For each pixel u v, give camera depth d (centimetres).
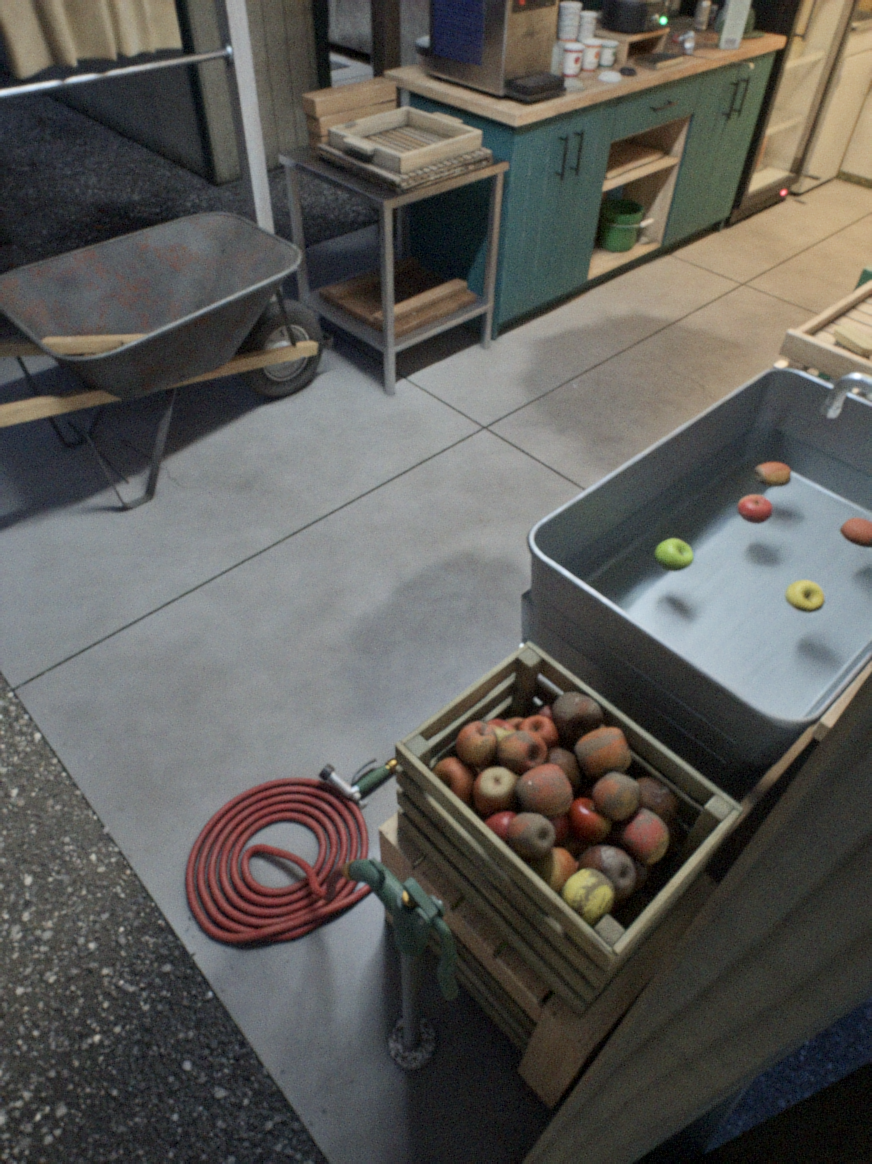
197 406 312.1
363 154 273.9
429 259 356.6
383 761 202.2
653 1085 18.4
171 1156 144.4
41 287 261.1
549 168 311.3
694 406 318.1
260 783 197.2
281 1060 155.2
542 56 292.7
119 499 272.0
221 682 218.7
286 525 264.2
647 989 16.4
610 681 140.8
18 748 203.5
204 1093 151.5
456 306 324.4
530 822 111.8
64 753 202.2
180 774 198.6
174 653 225.5
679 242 424.9
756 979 12.8
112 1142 146.0
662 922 131.8
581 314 370.3
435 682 219.9
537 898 110.3
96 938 171.3
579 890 106.7
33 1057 155.2
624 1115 21.1
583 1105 23.4
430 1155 145.0
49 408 229.4
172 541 257.9
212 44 427.7
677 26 383.9
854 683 110.9
